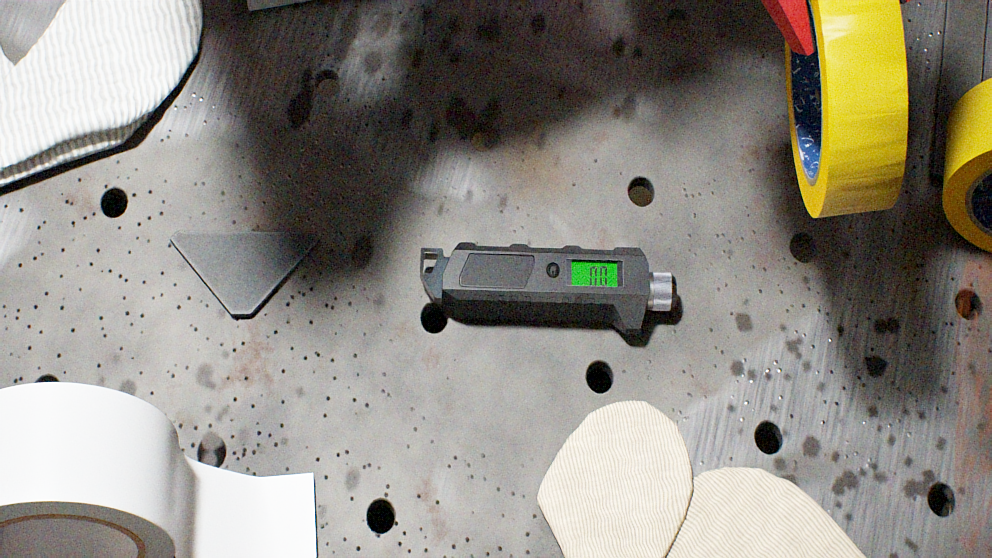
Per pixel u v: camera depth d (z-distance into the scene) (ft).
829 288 3.069
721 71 3.233
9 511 2.504
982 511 2.919
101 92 3.108
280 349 2.993
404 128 3.166
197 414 2.943
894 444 2.960
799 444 2.955
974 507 2.921
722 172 3.151
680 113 3.196
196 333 2.999
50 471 2.494
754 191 3.138
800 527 2.884
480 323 3.023
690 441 2.951
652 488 2.893
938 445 2.958
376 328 3.013
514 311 2.991
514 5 3.274
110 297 3.020
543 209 3.111
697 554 2.861
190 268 3.046
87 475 2.509
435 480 2.911
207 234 3.055
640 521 2.867
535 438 2.945
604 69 3.227
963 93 3.206
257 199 3.102
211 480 2.833
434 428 2.946
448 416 2.955
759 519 2.887
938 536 2.900
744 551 2.865
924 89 3.231
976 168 2.891
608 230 3.099
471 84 3.206
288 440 2.930
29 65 3.143
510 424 2.953
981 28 3.262
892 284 3.076
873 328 3.042
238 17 3.246
